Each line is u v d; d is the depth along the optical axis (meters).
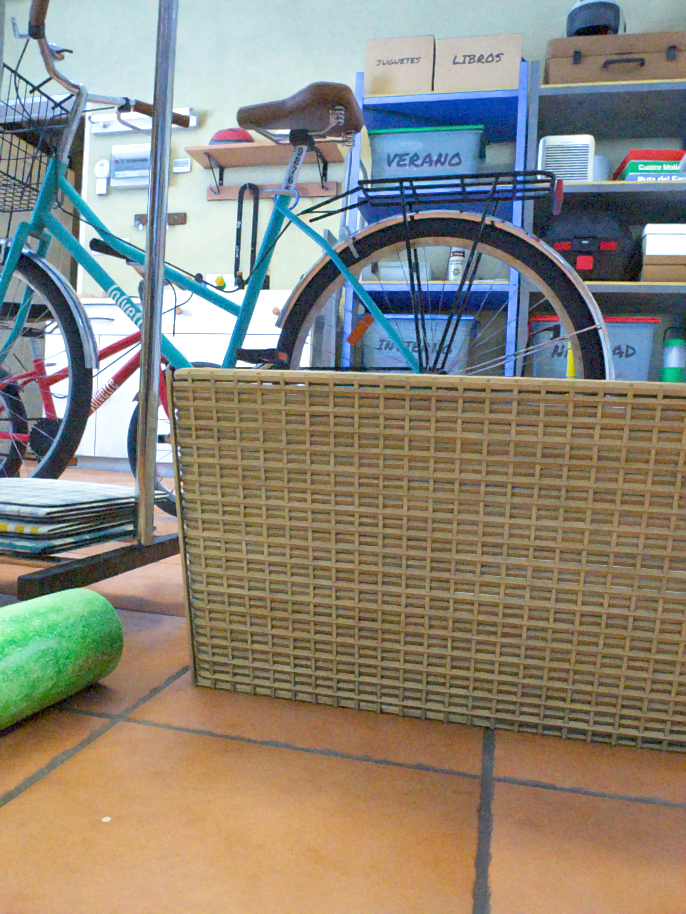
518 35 2.820
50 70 1.451
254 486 0.616
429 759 0.528
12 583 1.016
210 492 0.628
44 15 1.298
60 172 1.526
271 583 0.625
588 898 0.369
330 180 3.434
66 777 0.471
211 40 3.569
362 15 3.379
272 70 3.494
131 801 0.446
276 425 0.605
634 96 2.706
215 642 0.642
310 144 1.392
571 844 0.420
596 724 0.568
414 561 0.590
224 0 3.548
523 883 0.381
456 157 2.881
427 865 0.394
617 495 0.543
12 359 4.430
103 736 0.537
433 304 3.157
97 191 3.705
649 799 0.481
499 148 3.239
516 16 3.207
